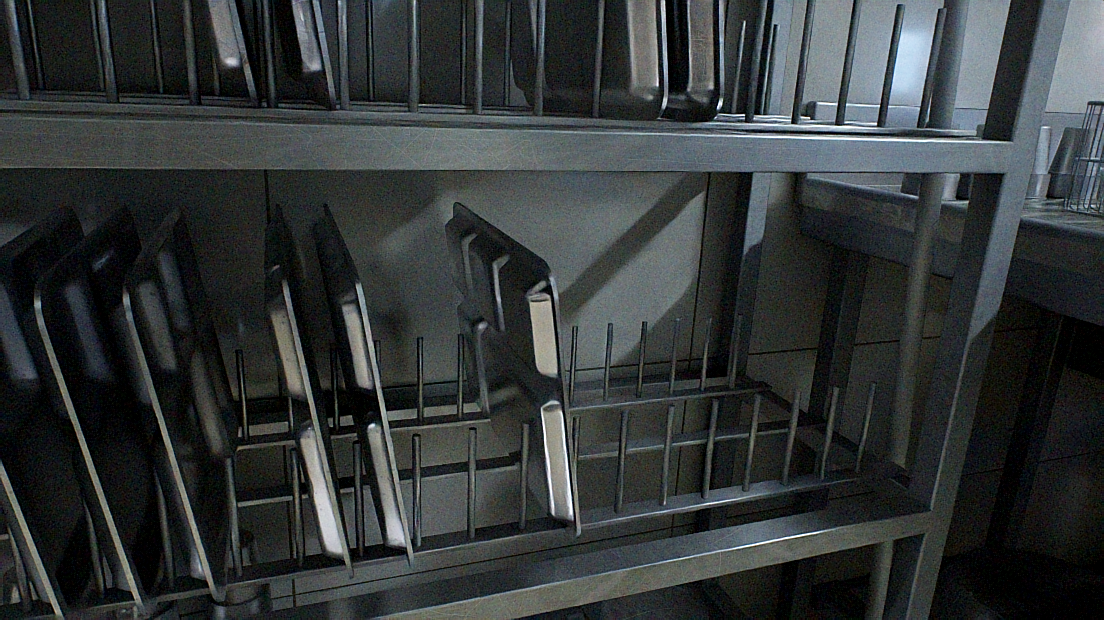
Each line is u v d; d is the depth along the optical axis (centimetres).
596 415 112.7
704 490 77.0
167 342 61.0
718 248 111.5
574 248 103.4
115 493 60.2
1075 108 128.1
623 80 59.6
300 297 85.3
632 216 105.0
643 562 67.5
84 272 57.8
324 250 70.6
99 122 42.9
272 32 51.4
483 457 108.1
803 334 122.0
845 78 68.4
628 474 118.0
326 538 60.5
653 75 58.0
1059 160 107.1
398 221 93.9
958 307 73.8
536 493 71.2
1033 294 77.8
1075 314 73.8
